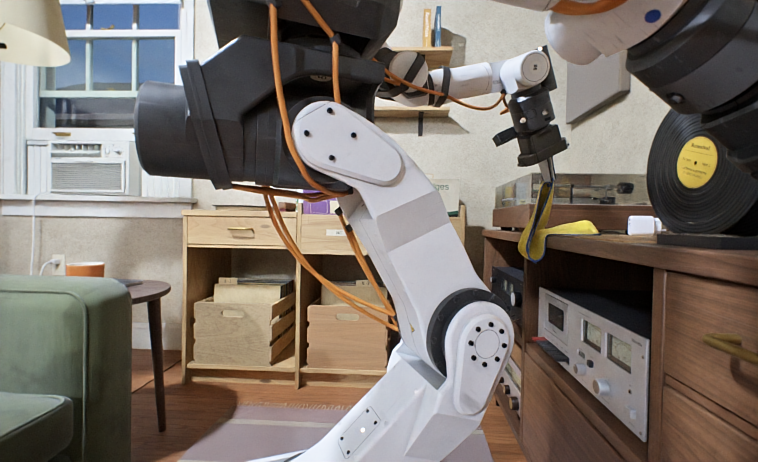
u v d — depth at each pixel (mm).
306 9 424
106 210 2004
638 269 955
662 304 449
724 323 361
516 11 1904
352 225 597
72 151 1940
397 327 671
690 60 294
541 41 1900
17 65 2031
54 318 658
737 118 313
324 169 444
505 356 530
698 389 391
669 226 788
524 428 956
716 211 669
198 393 1507
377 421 528
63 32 1167
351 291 1737
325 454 541
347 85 544
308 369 1565
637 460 498
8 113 2022
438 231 530
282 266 1979
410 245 515
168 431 1235
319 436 1214
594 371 648
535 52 732
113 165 1943
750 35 280
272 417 1325
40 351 658
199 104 404
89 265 955
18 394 622
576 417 668
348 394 1522
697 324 395
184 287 1575
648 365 509
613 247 545
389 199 474
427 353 530
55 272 2033
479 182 1925
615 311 682
